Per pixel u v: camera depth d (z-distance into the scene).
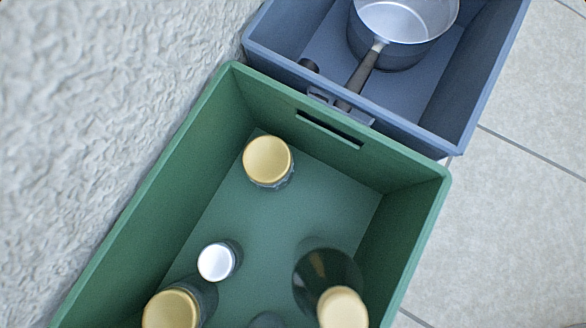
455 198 0.490
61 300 0.283
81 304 0.274
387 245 0.335
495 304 0.450
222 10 0.283
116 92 0.215
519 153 0.506
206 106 0.310
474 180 0.497
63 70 0.170
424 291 0.457
